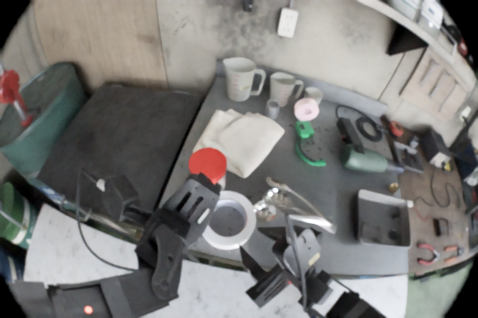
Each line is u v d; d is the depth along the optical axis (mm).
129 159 547
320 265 382
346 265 380
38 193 943
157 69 746
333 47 534
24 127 485
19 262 544
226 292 335
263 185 483
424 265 359
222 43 615
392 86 561
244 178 490
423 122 620
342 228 430
